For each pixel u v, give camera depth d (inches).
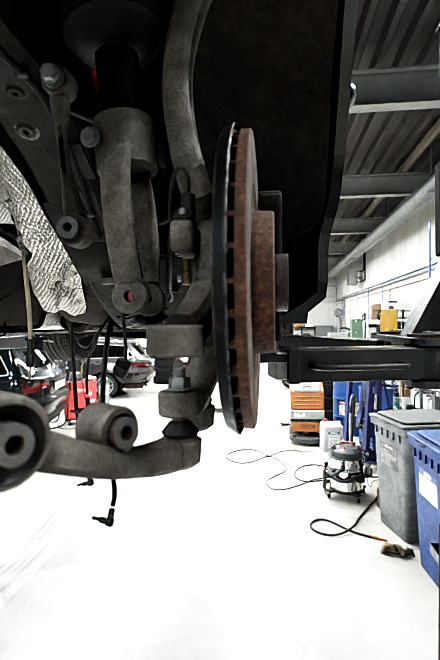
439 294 53.19
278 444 269.63
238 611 113.71
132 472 15.56
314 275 39.17
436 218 57.01
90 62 22.13
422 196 300.39
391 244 520.30
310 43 29.32
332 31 28.03
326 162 33.05
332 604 116.12
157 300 22.25
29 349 58.30
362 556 139.85
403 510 148.02
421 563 133.64
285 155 34.37
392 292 517.61
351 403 195.98
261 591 122.14
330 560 137.73
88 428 14.89
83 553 143.20
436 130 280.45
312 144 33.02
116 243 19.17
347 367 43.03
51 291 45.23
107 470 14.06
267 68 31.53
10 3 19.63
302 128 32.85
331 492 184.84
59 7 24.17
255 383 19.67
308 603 116.66
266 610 113.99
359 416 229.62
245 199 14.48
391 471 154.51
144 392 476.89
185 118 20.43
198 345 14.22
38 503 183.51
